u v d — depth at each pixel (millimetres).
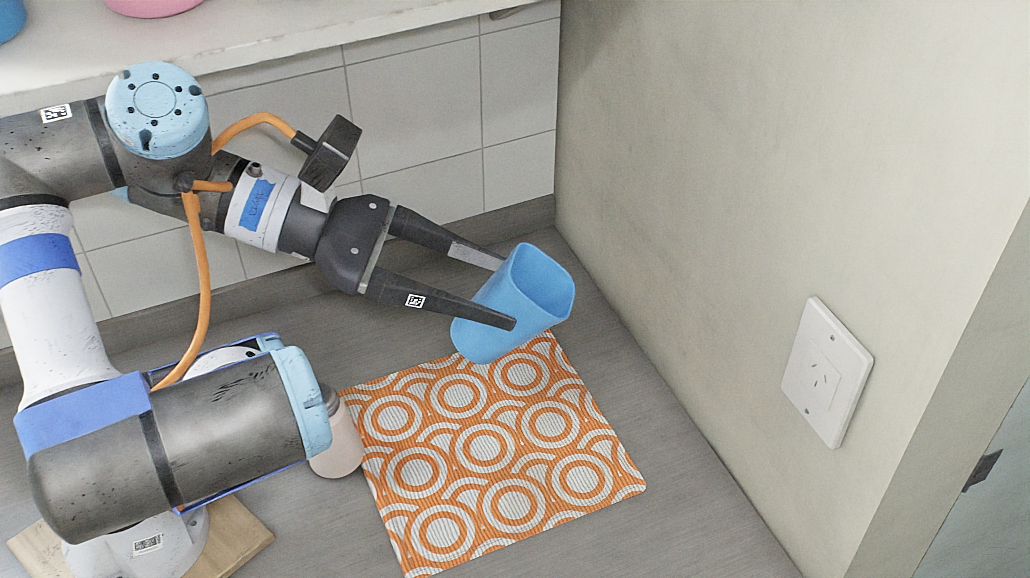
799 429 864
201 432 598
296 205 750
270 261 1136
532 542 955
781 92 746
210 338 1142
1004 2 536
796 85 726
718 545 954
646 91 947
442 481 1001
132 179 667
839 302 754
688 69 862
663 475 1010
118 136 642
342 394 1080
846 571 861
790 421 875
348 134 723
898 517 823
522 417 1059
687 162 912
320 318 1165
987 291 615
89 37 738
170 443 593
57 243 630
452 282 1208
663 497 991
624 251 1106
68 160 637
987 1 546
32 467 578
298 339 1141
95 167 645
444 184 1167
